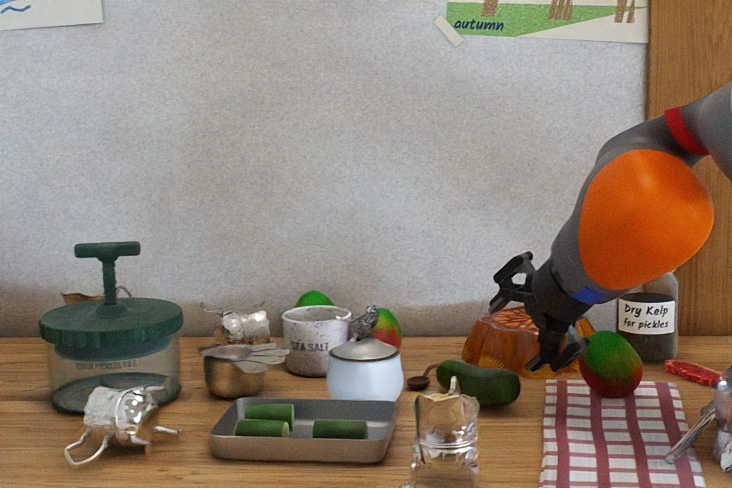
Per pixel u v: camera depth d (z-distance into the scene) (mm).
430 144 1738
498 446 1312
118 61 1753
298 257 1785
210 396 1516
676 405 1430
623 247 1197
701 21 1664
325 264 1784
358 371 1402
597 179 1226
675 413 1401
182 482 1231
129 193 1788
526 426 1375
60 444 1353
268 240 1784
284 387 1546
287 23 1723
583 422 1374
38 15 1749
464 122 1728
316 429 1294
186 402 1494
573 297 1305
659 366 1598
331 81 1733
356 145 1747
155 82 1754
